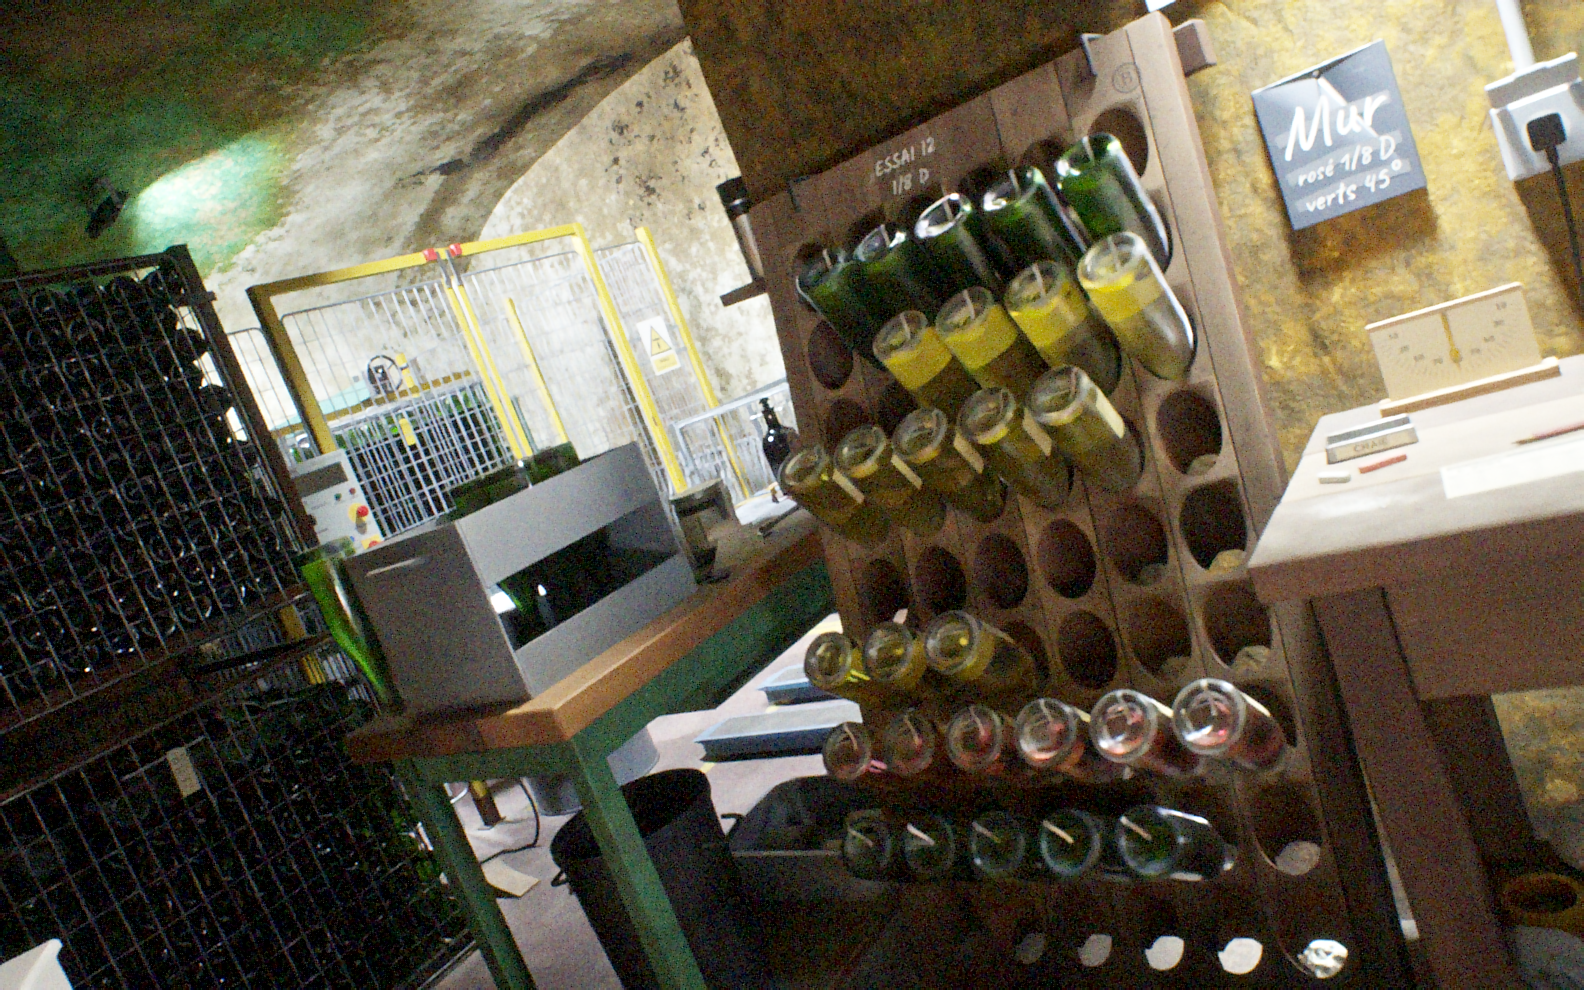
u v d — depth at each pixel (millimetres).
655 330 5092
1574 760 1551
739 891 1828
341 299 6116
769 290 1826
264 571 2769
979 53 1683
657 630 1643
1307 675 1353
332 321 6132
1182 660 1826
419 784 1748
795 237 1787
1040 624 1568
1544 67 1202
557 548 1612
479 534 1510
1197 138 1424
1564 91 1278
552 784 3678
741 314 5837
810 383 1788
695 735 3980
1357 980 1339
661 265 5210
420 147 5301
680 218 5846
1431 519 1025
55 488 2430
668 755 3878
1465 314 1333
